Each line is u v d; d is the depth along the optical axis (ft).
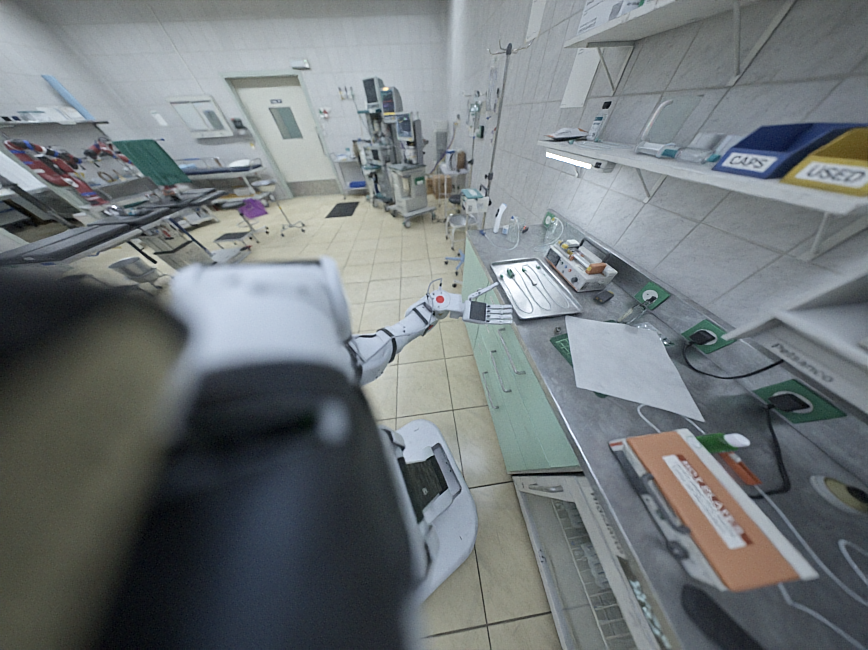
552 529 2.798
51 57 9.679
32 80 9.115
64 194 9.729
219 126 12.953
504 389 2.758
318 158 15.340
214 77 11.607
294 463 0.213
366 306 6.893
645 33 2.119
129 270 7.412
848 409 1.327
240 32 10.609
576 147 2.492
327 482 0.221
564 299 2.630
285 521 0.178
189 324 0.192
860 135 1.040
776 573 0.932
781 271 1.565
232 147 13.941
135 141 6.777
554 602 2.342
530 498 3.029
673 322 2.210
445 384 4.807
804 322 1.076
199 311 0.329
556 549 2.671
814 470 1.353
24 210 13.818
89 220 10.811
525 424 2.413
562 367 1.958
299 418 0.378
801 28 1.384
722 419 1.588
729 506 1.091
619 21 1.839
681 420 1.595
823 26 1.312
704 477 1.178
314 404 0.298
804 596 1.017
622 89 2.562
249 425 0.297
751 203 1.670
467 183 10.430
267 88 12.462
